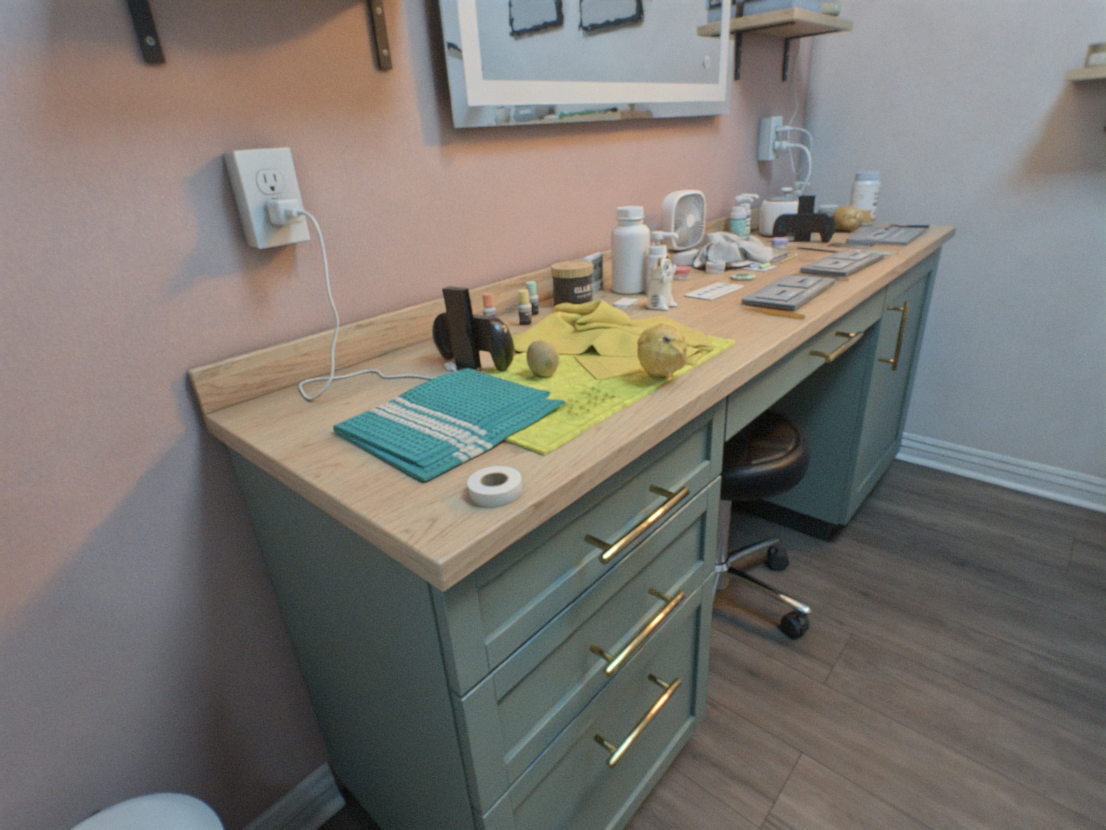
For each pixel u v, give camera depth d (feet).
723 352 2.834
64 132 2.036
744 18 4.765
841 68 5.969
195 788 2.988
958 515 5.833
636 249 3.806
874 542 5.547
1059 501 5.932
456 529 1.677
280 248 2.659
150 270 2.316
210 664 2.889
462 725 1.941
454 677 1.842
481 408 2.293
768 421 4.424
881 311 4.486
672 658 3.148
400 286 3.163
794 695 4.131
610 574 2.380
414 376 2.790
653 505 2.532
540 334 3.087
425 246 3.218
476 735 1.972
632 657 2.730
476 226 3.441
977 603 4.787
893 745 3.760
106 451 2.354
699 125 4.889
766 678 4.271
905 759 3.674
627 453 2.110
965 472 6.441
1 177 1.950
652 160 4.532
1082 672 4.153
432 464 1.983
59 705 2.448
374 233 2.979
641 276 3.890
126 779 2.723
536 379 2.635
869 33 5.718
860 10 5.702
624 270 3.871
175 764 2.880
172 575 2.655
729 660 4.435
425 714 2.113
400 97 2.906
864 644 4.489
